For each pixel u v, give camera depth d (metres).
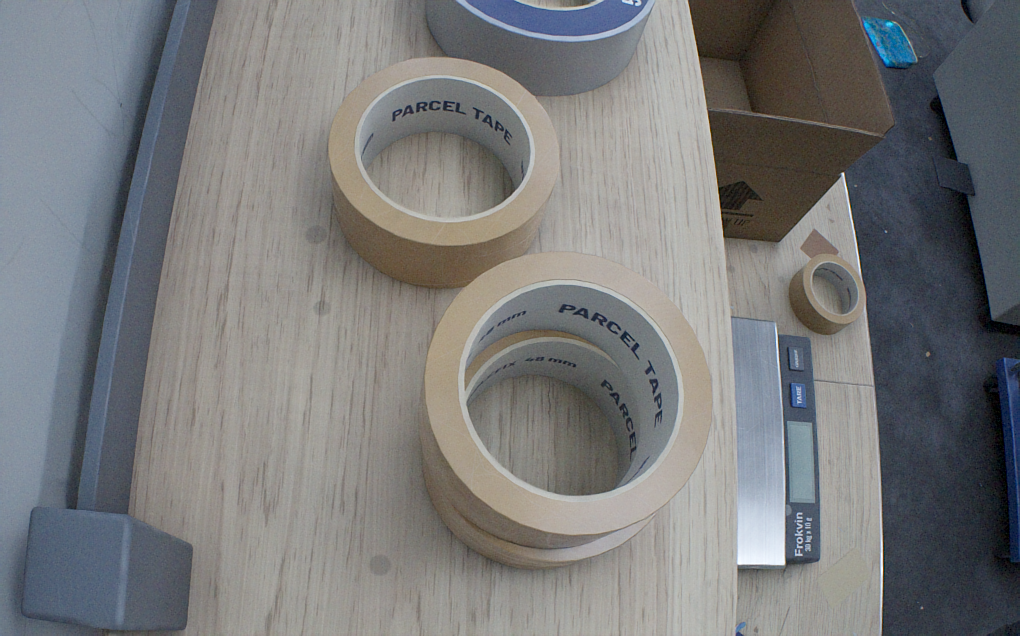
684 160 0.419
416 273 0.386
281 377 0.390
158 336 0.395
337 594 0.367
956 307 2.035
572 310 0.321
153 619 0.307
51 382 0.344
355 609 0.366
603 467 0.380
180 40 0.382
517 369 0.378
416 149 0.418
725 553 0.371
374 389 0.389
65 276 0.349
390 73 0.375
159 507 0.376
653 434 0.313
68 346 0.361
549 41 0.380
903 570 1.862
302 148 0.419
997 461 1.928
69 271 0.353
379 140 0.406
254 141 0.420
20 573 0.319
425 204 0.411
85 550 0.274
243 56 0.433
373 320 0.396
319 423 0.385
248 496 0.377
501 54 0.400
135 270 0.360
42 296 0.326
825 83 0.899
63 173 0.332
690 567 0.369
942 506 1.900
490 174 0.415
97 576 0.272
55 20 0.295
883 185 2.124
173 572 0.337
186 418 0.385
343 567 0.370
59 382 0.353
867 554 0.984
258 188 0.413
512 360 0.360
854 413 1.029
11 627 0.310
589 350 0.344
